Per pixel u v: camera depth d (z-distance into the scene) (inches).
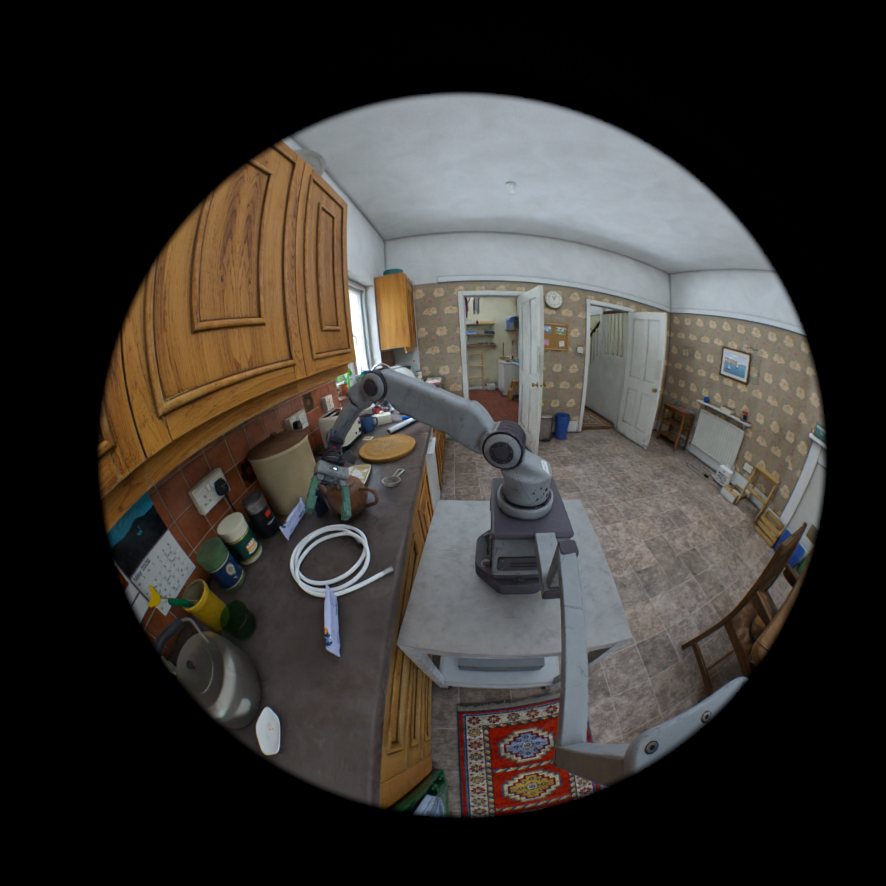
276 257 14.58
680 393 108.84
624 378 121.38
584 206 48.90
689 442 103.68
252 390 15.99
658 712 15.43
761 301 29.41
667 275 86.19
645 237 56.25
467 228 80.97
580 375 122.01
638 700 20.30
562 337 111.71
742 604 15.19
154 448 6.01
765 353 38.87
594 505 77.86
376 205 51.25
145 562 6.56
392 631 15.90
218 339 10.81
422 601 20.02
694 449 100.96
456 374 121.27
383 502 30.51
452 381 122.97
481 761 16.49
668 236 46.21
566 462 106.63
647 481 86.40
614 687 25.26
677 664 23.18
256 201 7.49
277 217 11.63
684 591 39.03
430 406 17.66
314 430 46.84
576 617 7.59
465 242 87.85
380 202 49.80
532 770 13.24
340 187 34.42
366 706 9.11
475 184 44.47
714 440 83.15
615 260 87.59
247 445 26.61
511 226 77.40
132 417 4.13
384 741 8.63
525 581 19.65
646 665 26.77
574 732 3.36
